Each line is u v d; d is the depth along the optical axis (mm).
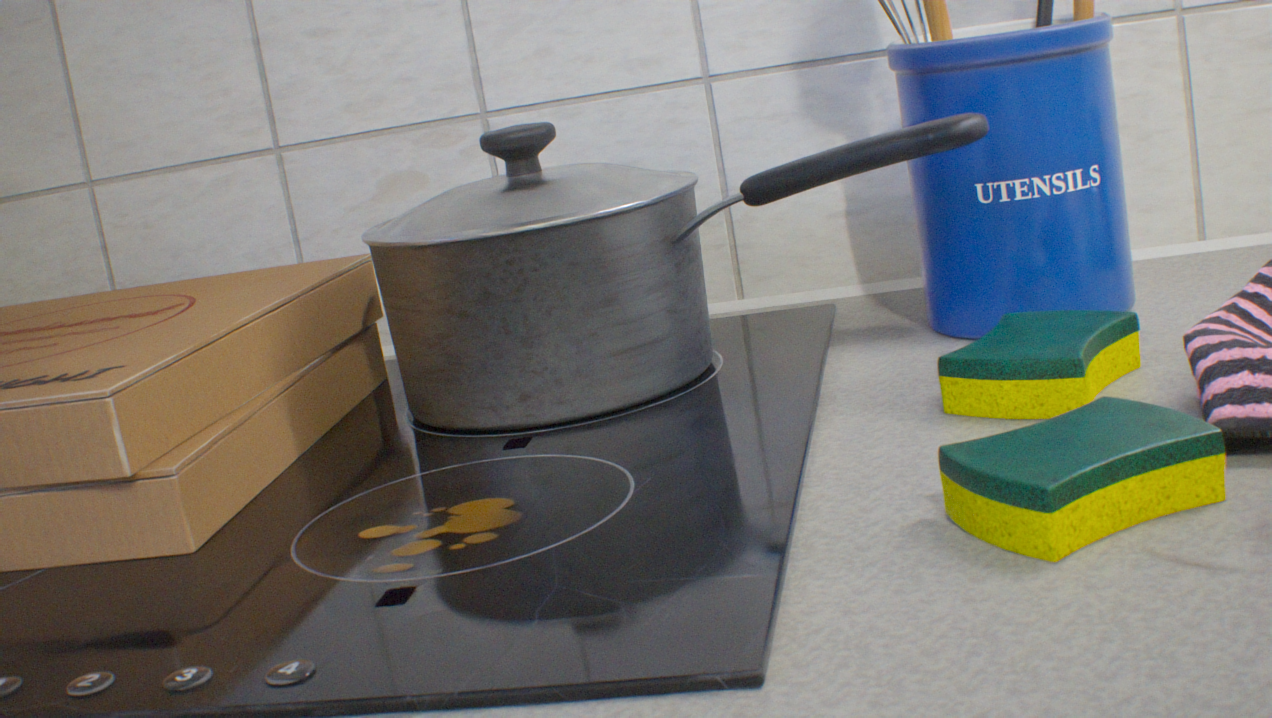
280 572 611
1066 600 475
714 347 874
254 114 1017
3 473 653
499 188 783
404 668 496
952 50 770
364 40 992
